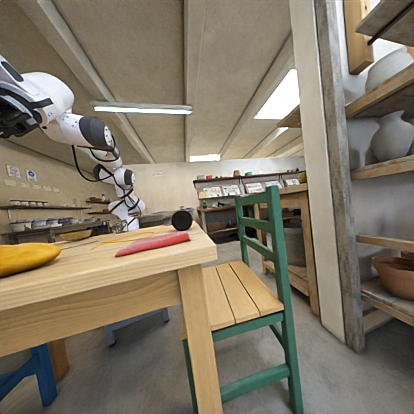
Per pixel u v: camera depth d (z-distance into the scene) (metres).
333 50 0.565
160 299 0.304
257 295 0.511
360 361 0.602
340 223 0.619
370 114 0.658
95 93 1.444
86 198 3.885
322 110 0.621
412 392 0.494
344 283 0.639
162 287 0.304
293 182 3.669
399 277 0.529
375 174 0.525
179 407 0.537
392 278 0.553
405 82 0.430
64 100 0.380
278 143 3.949
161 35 1.196
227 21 1.164
